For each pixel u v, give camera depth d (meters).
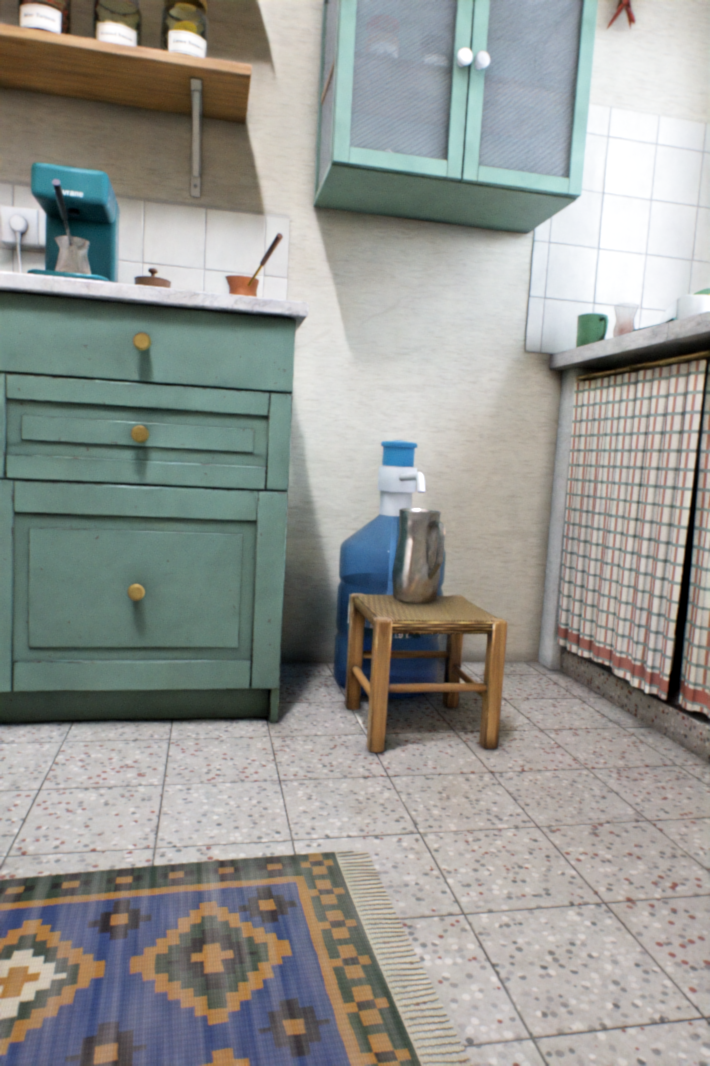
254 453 1.458
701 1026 0.758
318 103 1.829
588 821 1.187
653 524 1.628
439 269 1.950
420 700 1.742
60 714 1.485
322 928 0.874
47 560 1.397
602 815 1.210
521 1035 0.733
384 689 1.400
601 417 1.855
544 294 2.014
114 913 0.881
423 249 1.935
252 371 1.432
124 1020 0.718
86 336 1.363
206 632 1.474
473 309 1.981
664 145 2.035
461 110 1.615
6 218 1.687
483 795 1.259
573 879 1.016
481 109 1.624
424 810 1.193
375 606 1.515
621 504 1.752
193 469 1.430
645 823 1.190
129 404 1.392
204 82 1.616
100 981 0.768
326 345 1.912
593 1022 0.755
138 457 1.413
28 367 1.349
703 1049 0.728
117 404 1.388
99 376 1.376
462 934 0.884
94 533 1.408
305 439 1.929
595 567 1.854
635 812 1.227
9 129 1.706
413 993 0.782
